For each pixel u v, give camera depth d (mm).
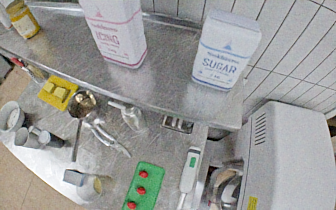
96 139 664
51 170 539
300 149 422
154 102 317
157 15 457
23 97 754
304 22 339
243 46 225
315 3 288
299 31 365
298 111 533
